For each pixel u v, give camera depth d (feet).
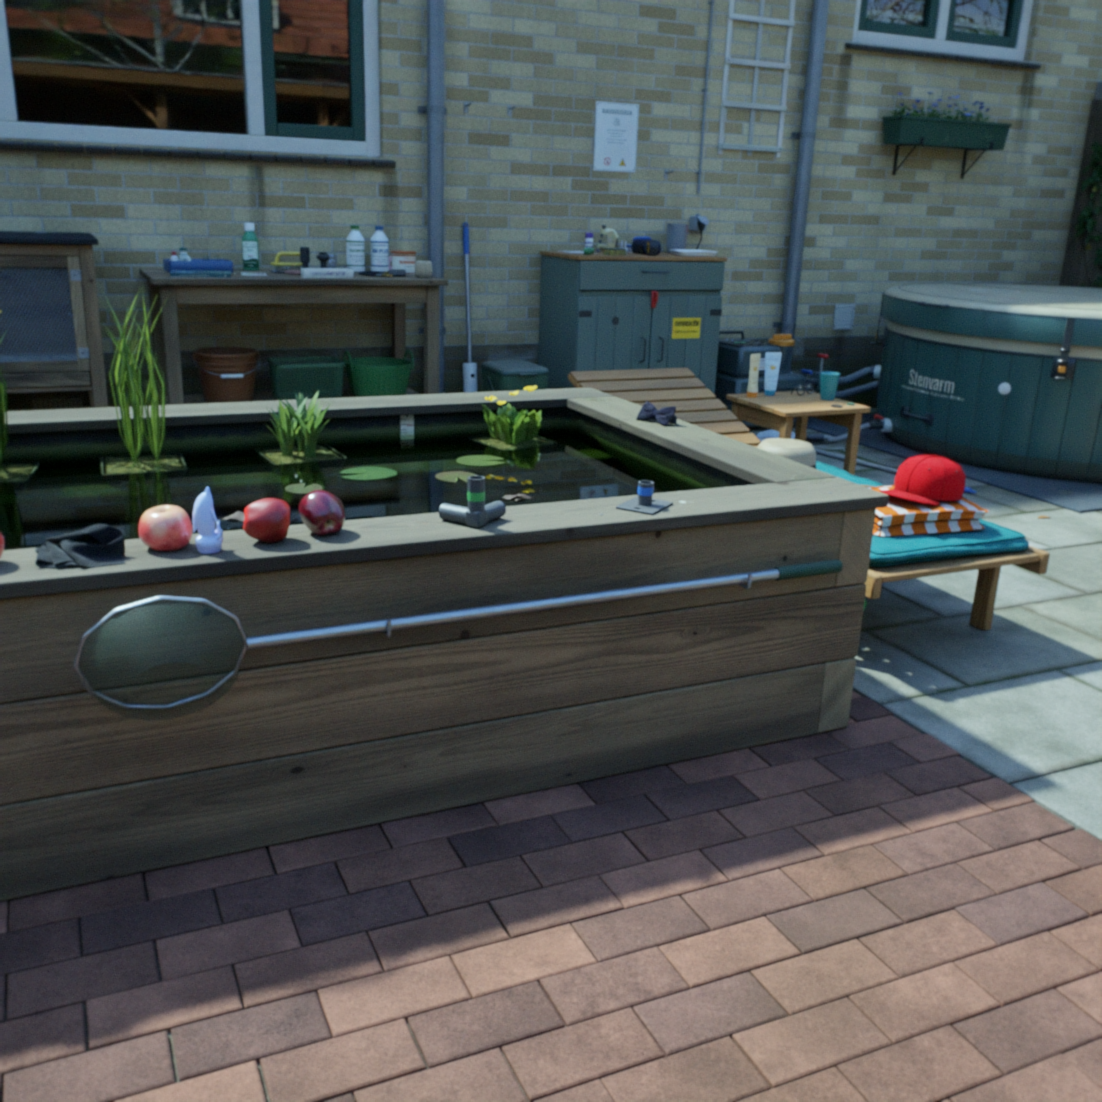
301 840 6.510
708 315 17.683
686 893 6.166
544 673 6.866
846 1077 4.885
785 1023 5.179
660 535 6.921
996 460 16.331
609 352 17.134
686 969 5.525
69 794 5.838
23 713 5.598
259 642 5.873
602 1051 4.971
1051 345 15.447
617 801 7.050
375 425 10.336
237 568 5.788
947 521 9.465
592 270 16.596
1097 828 6.936
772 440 11.154
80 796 5.854
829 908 6.044
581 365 16.998
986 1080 4.891
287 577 5.970
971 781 7.470
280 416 9.367
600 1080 4.807
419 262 15.211
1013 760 7.765
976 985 5.482
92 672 5.682
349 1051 4.918
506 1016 5.159
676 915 5.942
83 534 5.740
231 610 5.894
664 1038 5.056
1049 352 15.481
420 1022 5.105
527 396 10.927
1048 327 15.301
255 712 6.129
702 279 17.438
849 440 13.808
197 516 5.777
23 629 5.474
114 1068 4.781
